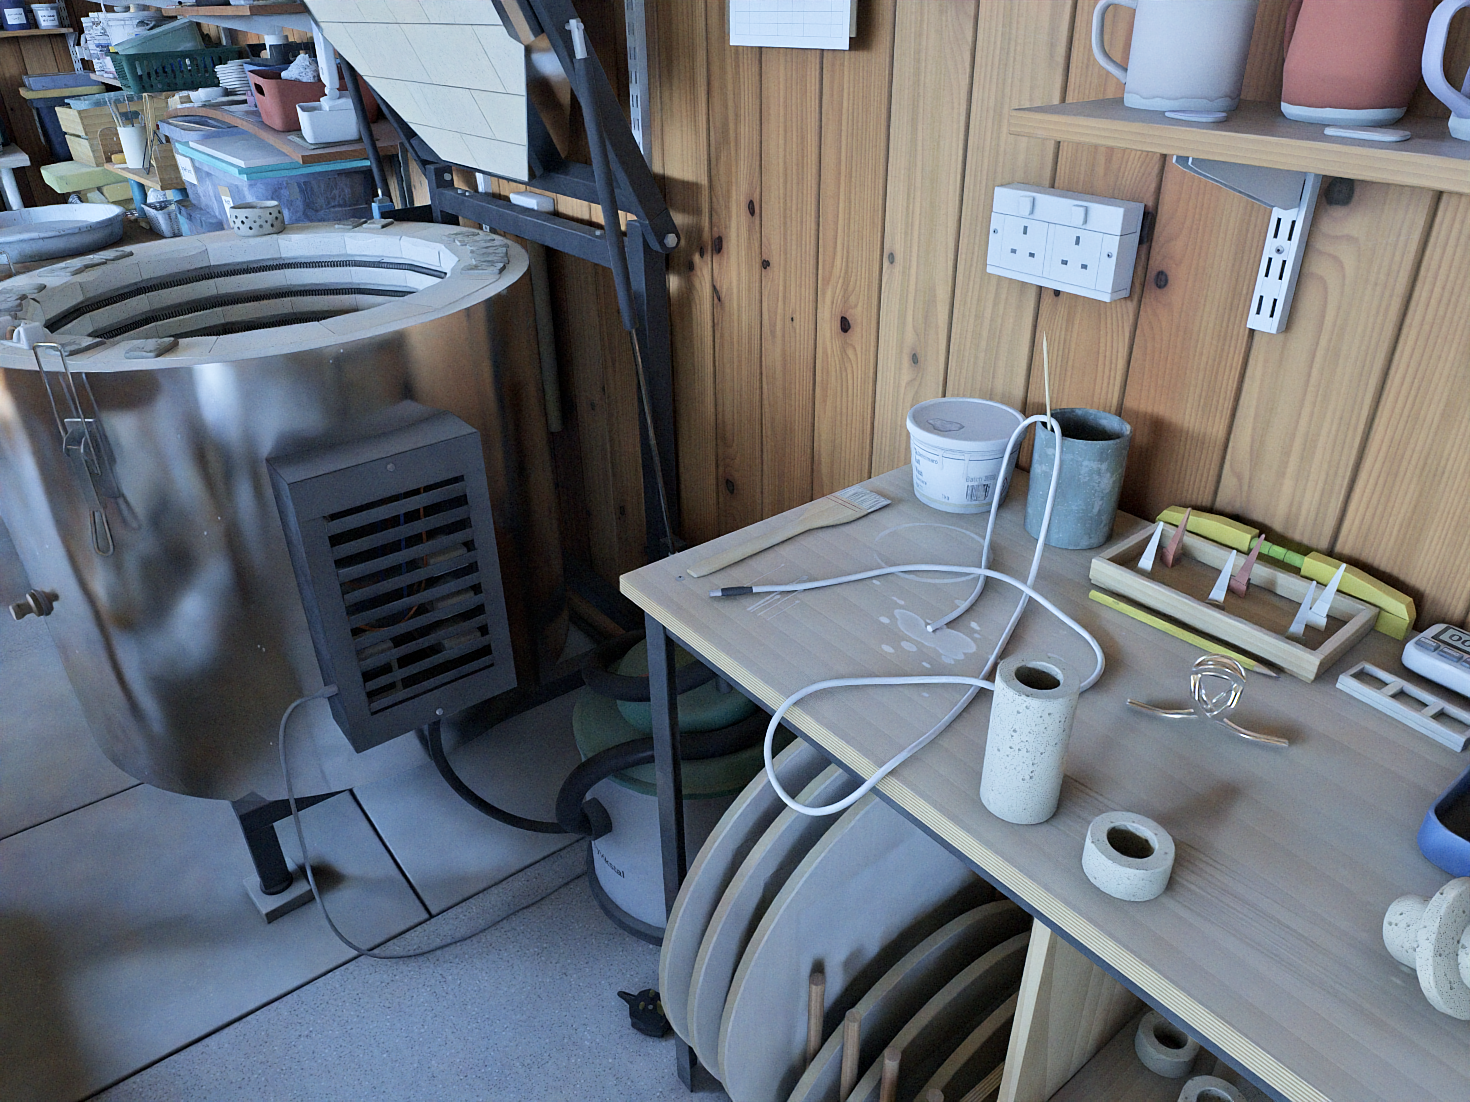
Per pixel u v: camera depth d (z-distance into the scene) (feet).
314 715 4.573
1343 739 2.307
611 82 4.975
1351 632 2.547
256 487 4.015
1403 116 2.284
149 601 4.206
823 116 3.913
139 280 5.342
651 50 4.639
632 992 4.559
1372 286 2.561
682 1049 4.042
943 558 3.068
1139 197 2.993
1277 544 2.988
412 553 4.176
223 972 4.649
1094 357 3.292
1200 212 2.860
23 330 3.895
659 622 3.003
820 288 4.238
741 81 4.223
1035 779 2.029
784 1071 3.505
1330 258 2.621
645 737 4.123
